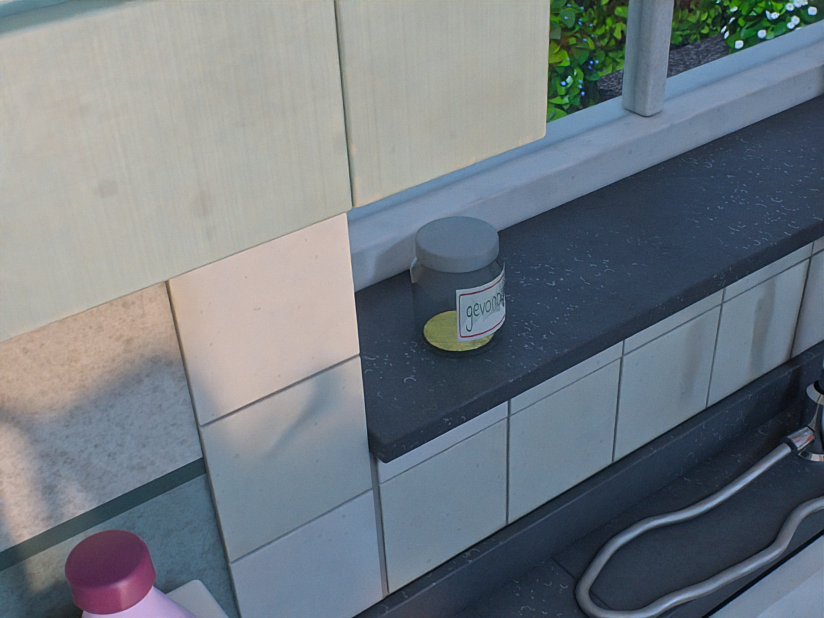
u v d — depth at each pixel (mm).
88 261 196
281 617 829
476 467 893
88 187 189
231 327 667
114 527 694
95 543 391
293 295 685
